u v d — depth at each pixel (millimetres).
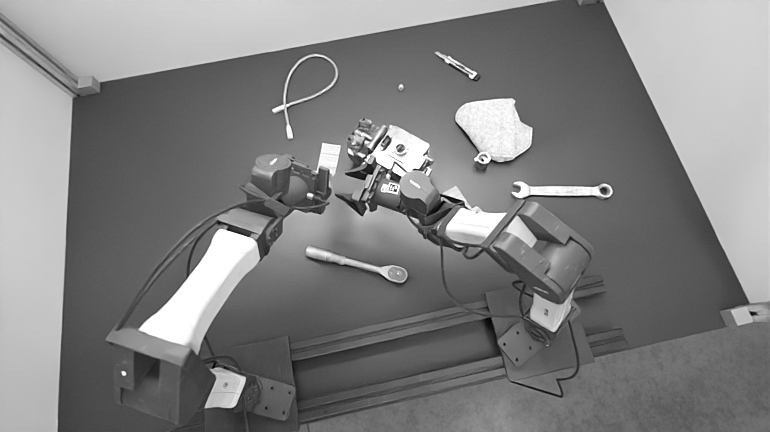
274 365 897
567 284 564
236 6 1051
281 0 1062
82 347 959
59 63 1095
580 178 1080
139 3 986
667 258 1009
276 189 674
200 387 540
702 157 1021
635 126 1128
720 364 1747
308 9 1107
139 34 1069
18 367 842
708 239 1023
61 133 1105
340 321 970
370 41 1231
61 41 1040
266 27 1135
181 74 1201
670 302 975
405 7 1172
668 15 1036
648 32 1113
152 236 1043
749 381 1725
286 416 855
